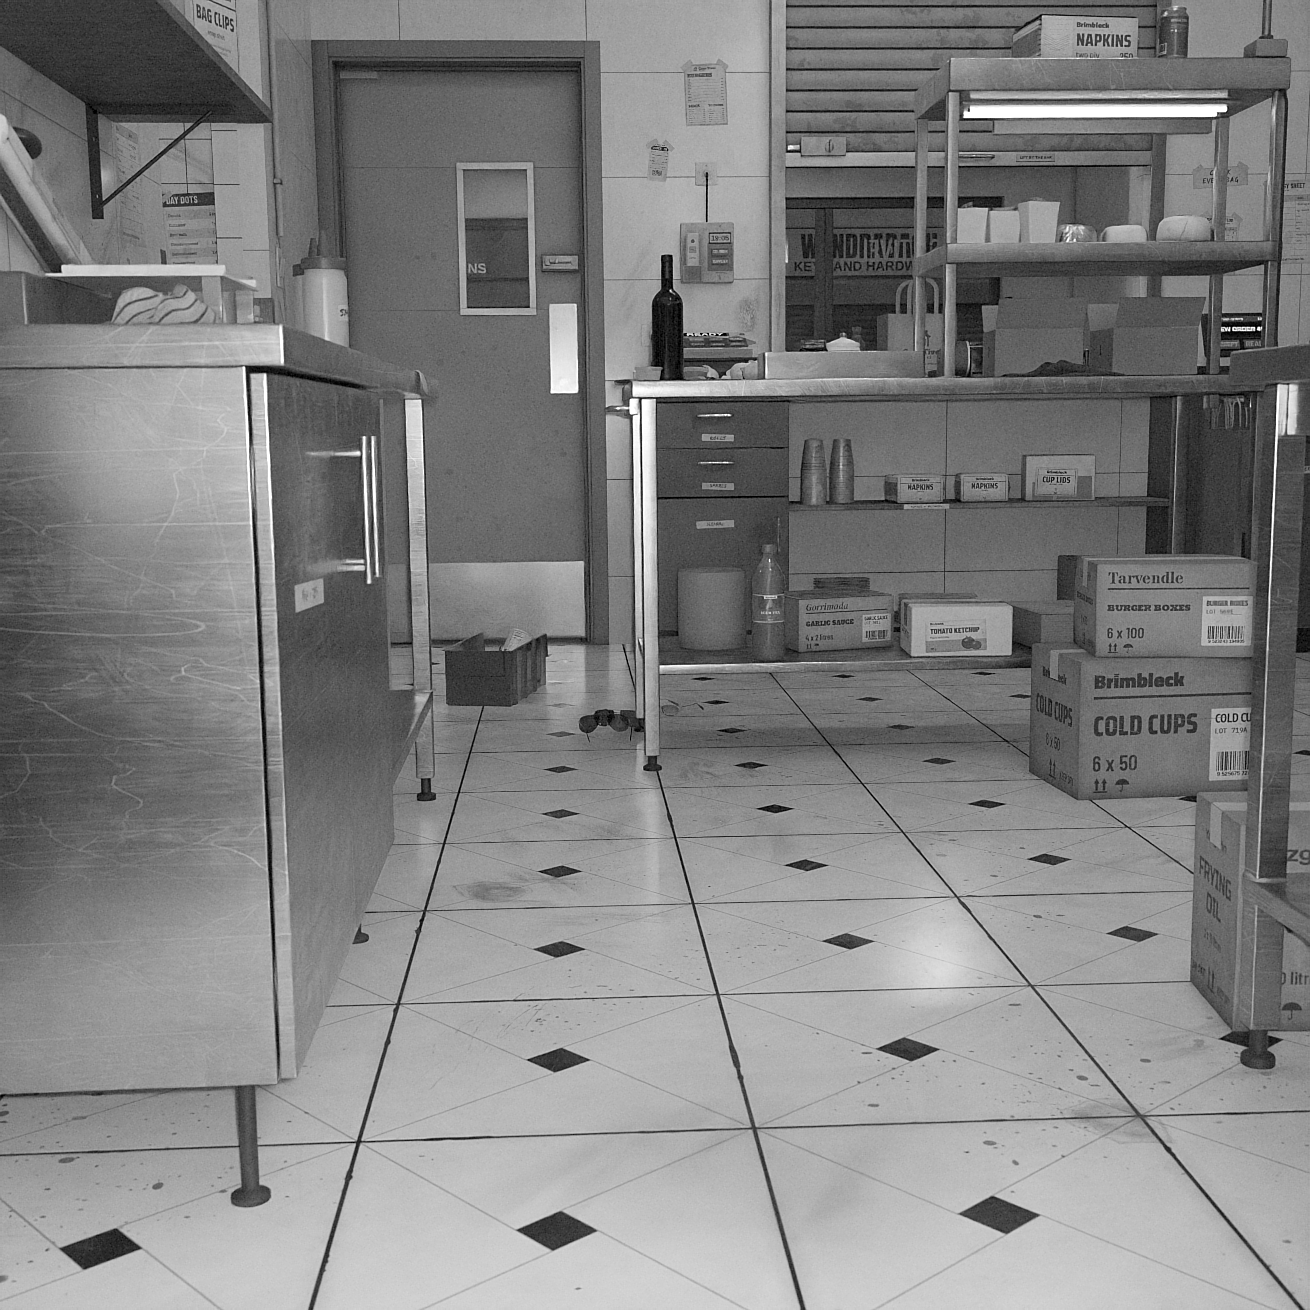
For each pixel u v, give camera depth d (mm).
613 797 3587
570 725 4455
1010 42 5826
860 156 5846
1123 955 2495
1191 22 5894
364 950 2557
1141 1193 1729
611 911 2747
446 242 5969
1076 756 3508
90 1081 1671
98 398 1576
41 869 1637
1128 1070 2055
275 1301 1535
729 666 3838
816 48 5804
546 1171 1793
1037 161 5882
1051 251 3754
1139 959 2476
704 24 5803
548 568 6154
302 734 1752
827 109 5828
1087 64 3700
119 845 1638
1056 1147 1840
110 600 1604
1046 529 6124
